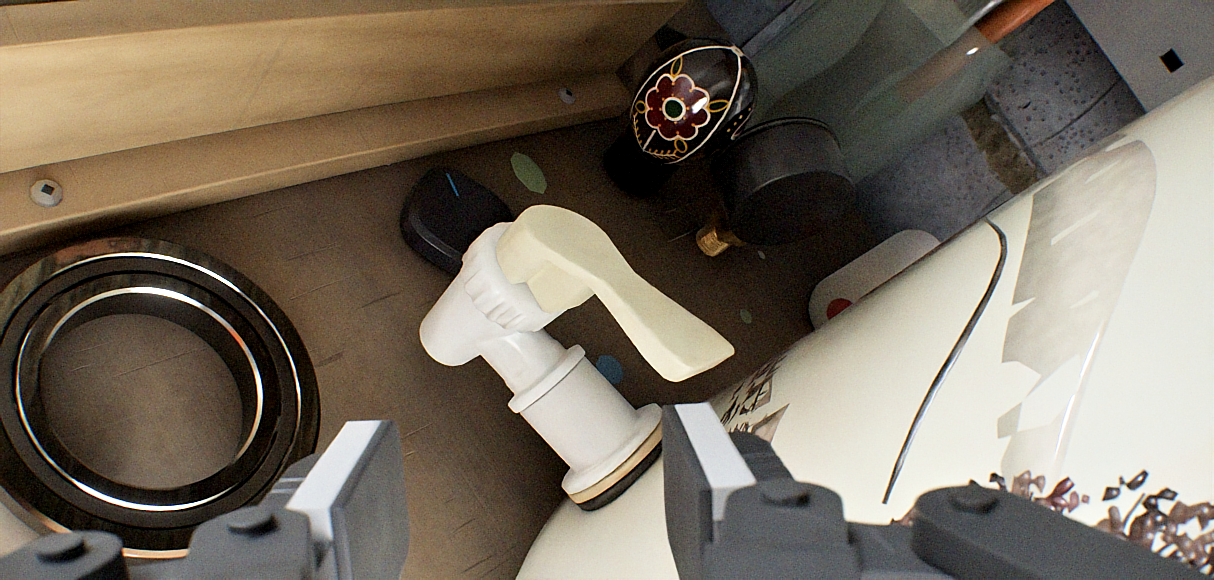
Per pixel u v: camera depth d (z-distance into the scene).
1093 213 0.146
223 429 0.217
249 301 0.224
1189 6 0.352
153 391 0.210
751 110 0.338
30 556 0.082
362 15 0.235
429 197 0.289
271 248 0.252
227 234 0.245
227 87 0.227
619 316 0.201
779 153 0.338
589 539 0.224
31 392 0.179
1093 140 0.424
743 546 0.072
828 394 0.178
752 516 0.090
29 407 0.177
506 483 0.263
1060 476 0.120
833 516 0.089
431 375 0.266
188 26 0.195
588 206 0.351
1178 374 0.112
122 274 0.205
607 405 0.236
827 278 0.398
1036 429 0.127
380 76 0.272
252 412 0.215
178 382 0.215
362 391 0.248
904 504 0.141
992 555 0.078
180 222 0.238
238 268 0.242
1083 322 0.130
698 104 0.327
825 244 0.454
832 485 0.158
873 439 0.156
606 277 0.206
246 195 0.254
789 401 0.190
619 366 0.317
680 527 0.120
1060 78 0.425
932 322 0.165
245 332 0.219
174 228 0.235
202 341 0.225
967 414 0.140
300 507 0.098
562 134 0.364
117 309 0.210
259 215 0.255
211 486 0.195
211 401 0.219
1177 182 0.133
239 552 0.084
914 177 0.484
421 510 0.241
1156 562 0.073
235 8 0.207
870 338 0.181
